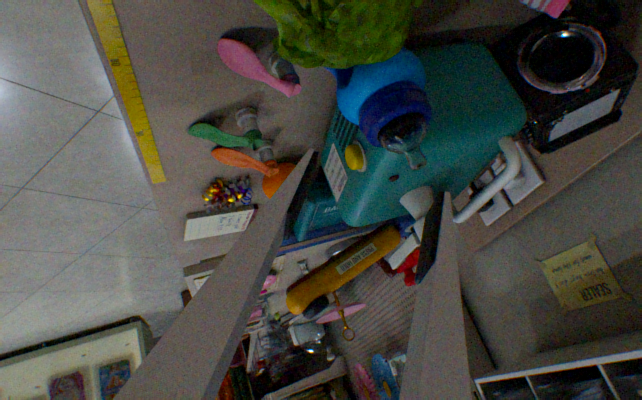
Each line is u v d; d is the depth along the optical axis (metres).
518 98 0.427
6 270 2.482
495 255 0.878
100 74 1.483
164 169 0.512
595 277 0.662
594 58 0.450
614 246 0.622
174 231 0.669
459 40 0.473
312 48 0.243
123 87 0.379
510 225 0.787
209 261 0.974
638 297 0.604
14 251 2.326
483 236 0.866
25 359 3.767
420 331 0.131
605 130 0.573
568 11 0.476
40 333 3.638
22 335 3.534
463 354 0.122
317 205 0.642
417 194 0.477
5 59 1.316
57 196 2.018
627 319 0.628
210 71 0.397
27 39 1.282
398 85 0.312
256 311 1.399
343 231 0.795
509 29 0.494
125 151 1.893
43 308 3.173
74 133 1.692
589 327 0.695
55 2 1.213
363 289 1.466
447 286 0.135
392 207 0.509
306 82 0.457
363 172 0.442
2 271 2.476
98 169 1.942
